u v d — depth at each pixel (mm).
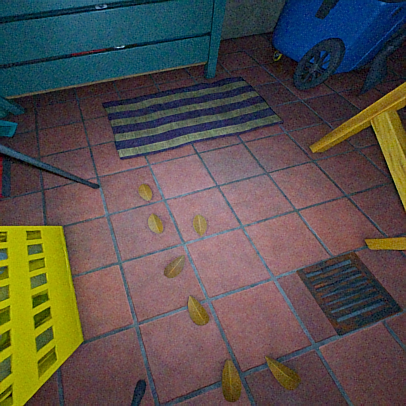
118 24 414
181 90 600
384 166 462
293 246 374
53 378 287
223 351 299
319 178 448
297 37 518
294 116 550
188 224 399
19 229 298
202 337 308
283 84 622
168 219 405
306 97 589
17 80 472
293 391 276
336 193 429
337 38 452
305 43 512
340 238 380
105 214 412
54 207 422
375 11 374
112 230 395
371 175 450
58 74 486
